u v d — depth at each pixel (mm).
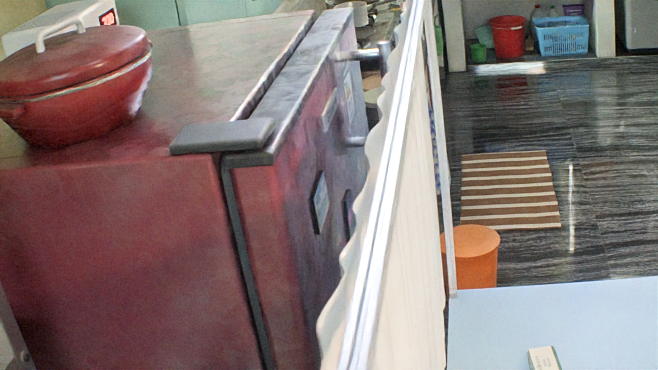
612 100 4933
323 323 554
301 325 849
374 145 860
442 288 1944
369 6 3715
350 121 1192
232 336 870
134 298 870
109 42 845
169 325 879
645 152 4167
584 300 1891
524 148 4449
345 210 1104
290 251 810
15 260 877
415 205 1242
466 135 4739
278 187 779
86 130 846
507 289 1995
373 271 594
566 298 1913
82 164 800
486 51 6085
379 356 783
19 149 876
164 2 1487
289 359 872
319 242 938
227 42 1171
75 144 858
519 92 5291
